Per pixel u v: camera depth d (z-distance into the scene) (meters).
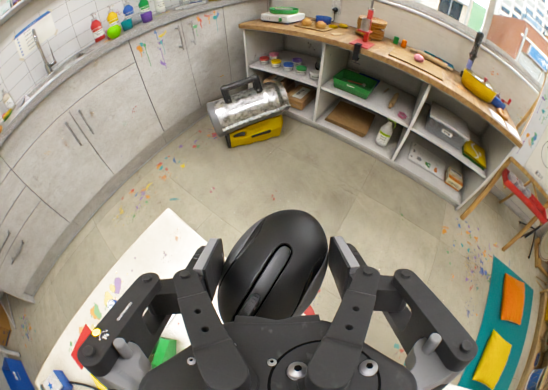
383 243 1.017
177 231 0.432
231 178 1.265
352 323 0.056
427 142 1.357
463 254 0.932
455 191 1.100
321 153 1.373
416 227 1.058
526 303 0.598
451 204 1.131
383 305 0.084
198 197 1.192
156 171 1.310
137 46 0.805
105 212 1.129
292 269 0.112
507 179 0.662
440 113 0.935
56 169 0.726
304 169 1.297
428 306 0.061
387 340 0.737
